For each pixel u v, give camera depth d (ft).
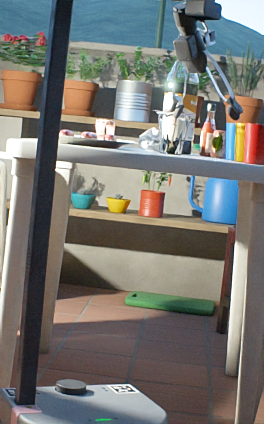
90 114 12.055
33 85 12.082
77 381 6.163
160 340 10.037
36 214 5.495
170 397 7.828
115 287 13.045
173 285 12.969
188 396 7.915
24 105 11.995
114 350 9.348
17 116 11.957
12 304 6.722
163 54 12.603
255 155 6.584
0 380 6.773
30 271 5.533
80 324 10.444
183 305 11.869
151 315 11.413
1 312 6.737
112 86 12.775
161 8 12.791
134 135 12.815
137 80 12.249
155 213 11.685
